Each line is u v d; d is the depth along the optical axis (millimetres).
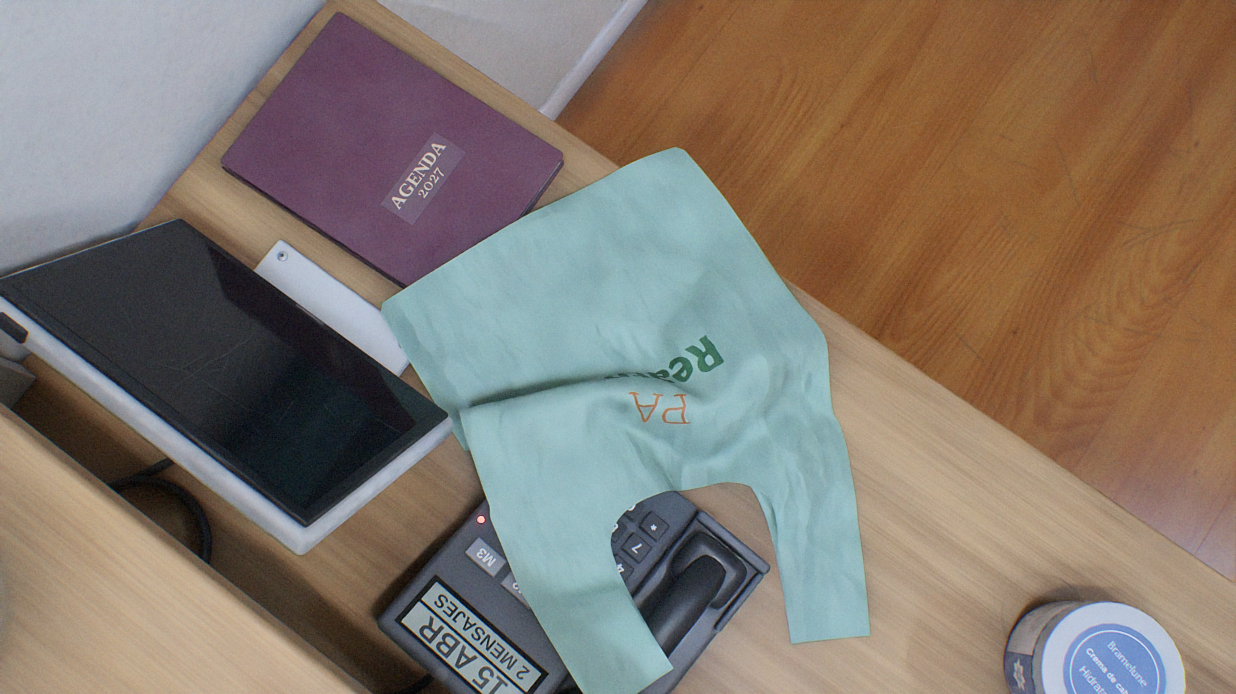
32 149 754
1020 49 1710
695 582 761
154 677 517
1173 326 1617
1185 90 1694
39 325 699
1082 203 1658
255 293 819
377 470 735
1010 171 1669
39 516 533
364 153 880
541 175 875
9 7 663
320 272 873
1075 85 1697
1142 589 822
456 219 868
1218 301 1625
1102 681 734
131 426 688
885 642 816
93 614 524
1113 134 1680
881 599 822
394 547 834
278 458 699
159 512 841
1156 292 1628
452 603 768
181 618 523
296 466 701
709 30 1722
